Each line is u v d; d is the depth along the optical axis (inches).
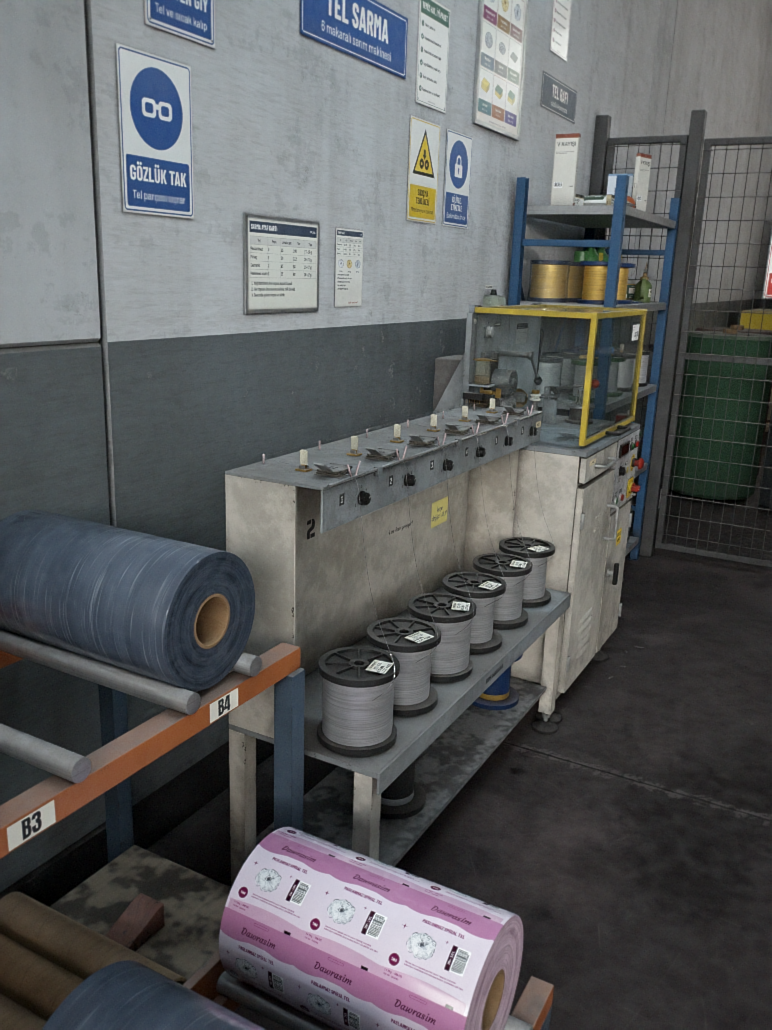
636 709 114.00
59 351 65.35
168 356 75.47
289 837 55.76
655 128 202.58
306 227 89.54
